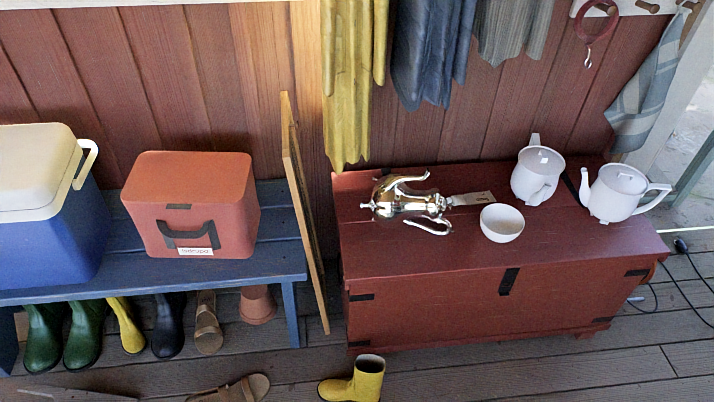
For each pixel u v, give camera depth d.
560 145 1.658
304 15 1.219
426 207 1.292
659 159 2.384
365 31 1.016
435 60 1.008
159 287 1.295
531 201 1.415
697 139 2.498
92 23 1.184
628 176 1.351
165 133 1.435
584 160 1.630
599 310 1.589
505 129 1.578
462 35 1.004
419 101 1.088
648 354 1.678
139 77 1.287
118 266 1.333
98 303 1.664
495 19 1.042
